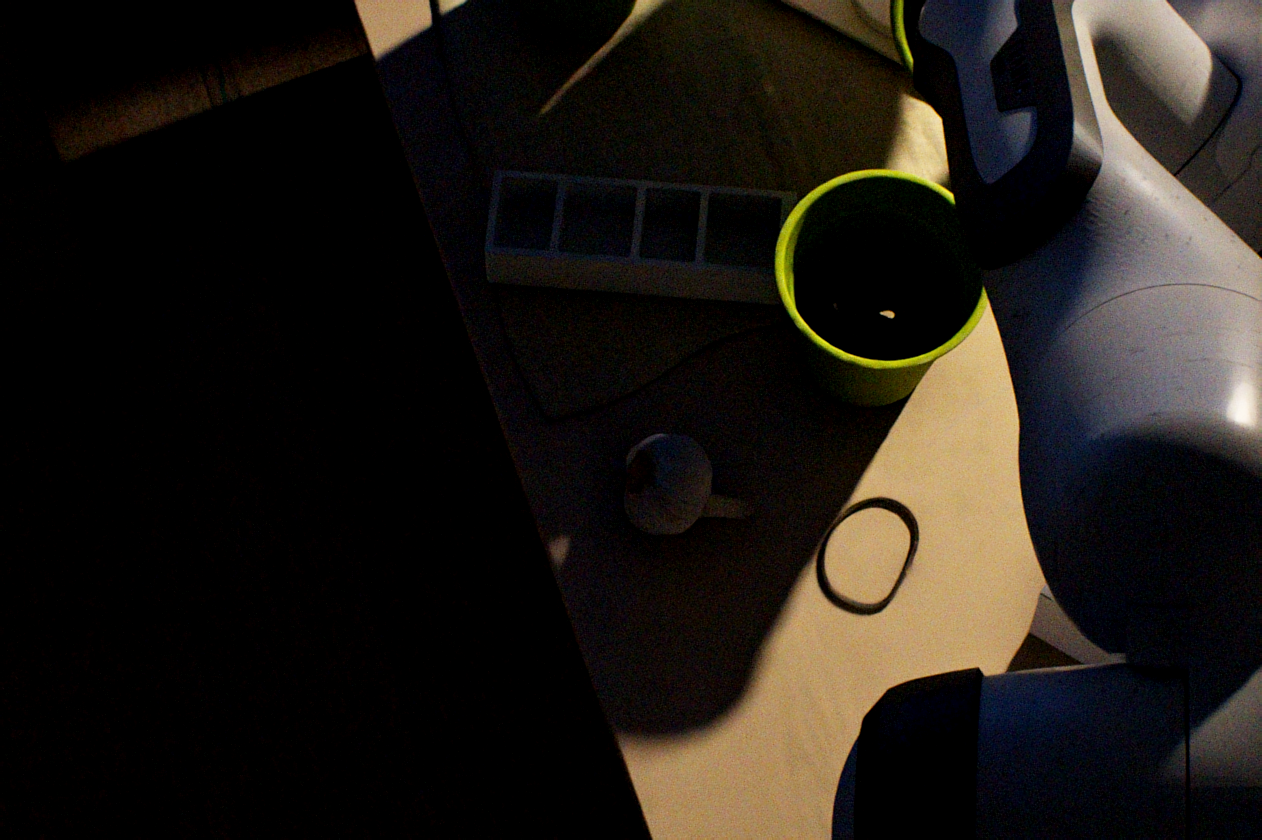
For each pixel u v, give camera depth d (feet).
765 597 5.654
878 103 6.106
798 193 6.017
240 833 8.307
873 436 5.796
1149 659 3.161
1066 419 3.271
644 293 5.908
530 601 8.603
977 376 5.852
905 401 5.828
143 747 8.410
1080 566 3.193
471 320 5.896
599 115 6.090
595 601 5.648
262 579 8.625
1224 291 3.397
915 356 5.857
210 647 8.537
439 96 6.110
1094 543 3.174
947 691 3.187
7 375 8.893
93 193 9.155
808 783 5.500
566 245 5.953
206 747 8.411
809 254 5.676
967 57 3.986
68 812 8.329
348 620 8.574
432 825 8.320
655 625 5.629
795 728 5.545
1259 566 3.146
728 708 5.560
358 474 8.766
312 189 9.166
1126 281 3.452
